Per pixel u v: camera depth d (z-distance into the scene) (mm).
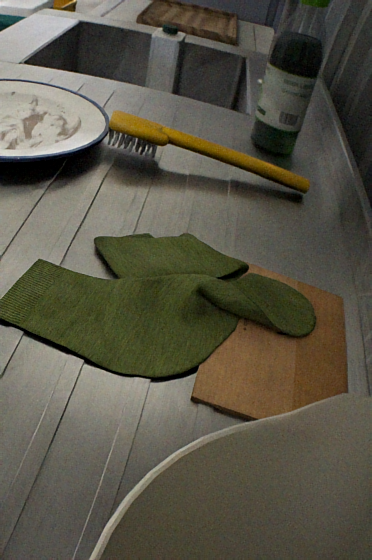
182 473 137
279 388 370
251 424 134
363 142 748
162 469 125
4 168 572
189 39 1042
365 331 410
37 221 507
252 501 161
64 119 662
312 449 146
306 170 627
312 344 402
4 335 406
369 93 718
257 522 169
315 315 426
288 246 501
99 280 441
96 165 587
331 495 149
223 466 145
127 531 138
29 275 446
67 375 379
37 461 332
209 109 738
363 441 141
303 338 406
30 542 297
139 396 368
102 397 369
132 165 592
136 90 767
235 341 402
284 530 166
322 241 513
